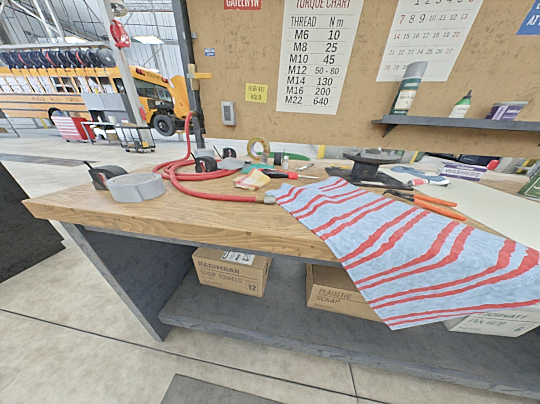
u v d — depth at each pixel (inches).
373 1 22.12
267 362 28.26
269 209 14.13
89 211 12.66
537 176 19.17
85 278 41.21
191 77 27.45
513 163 186.85
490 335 26.69
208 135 35.17
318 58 26.01
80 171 122.57
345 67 26.07
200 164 22.51
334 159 222.58
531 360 23.79
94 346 28.94
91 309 34.58
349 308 27.60
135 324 32.50
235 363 27.93
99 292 38.09
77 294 37.35
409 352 24.20
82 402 23.03
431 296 10.78
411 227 12.21
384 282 11.06
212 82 29.99
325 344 24.69
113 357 27.74
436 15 21.86
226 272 28.99
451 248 9.99
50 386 24.21
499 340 26.06
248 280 28.85
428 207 15.16
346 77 26.71
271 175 21.66
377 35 23.72
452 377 22.15
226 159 26.91
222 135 34.70
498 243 10.50
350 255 10.15
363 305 26.48
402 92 24.40
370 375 27.31
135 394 24.07
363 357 23.45
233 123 31.38
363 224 11.82
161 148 242.45
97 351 28.33
